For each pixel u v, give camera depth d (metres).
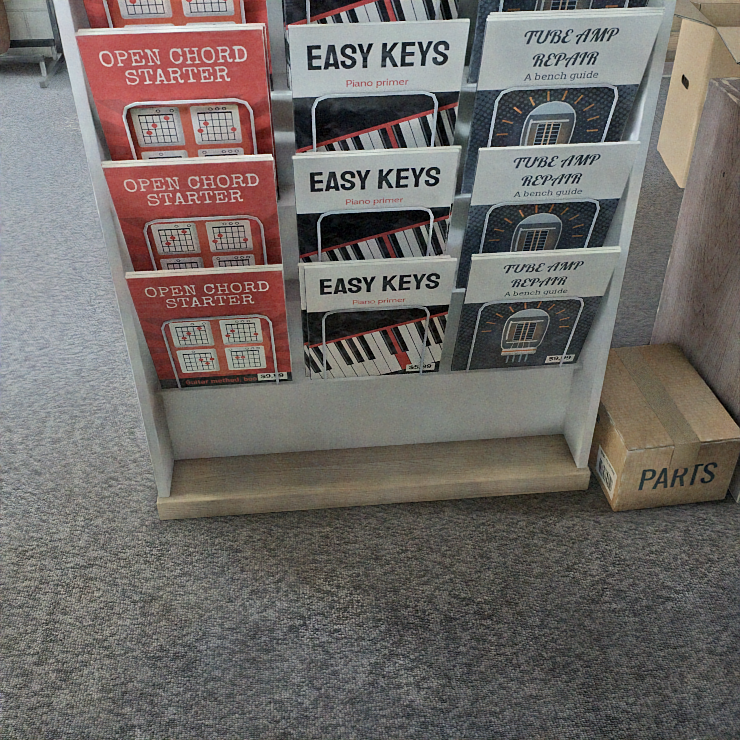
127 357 2.014
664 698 1.298
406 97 1.180
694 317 1.750
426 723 1.268
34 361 2.004
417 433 1.680
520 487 1.631
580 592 1.457
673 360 1.717
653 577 1.482
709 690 1.308
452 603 1.441
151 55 1.090
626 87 1.199
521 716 1.276
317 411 1.625
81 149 3.014
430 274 1.316
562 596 1.451
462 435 1.694
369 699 1.300
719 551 1.527
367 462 1.654
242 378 1.509
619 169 1.248
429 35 1.102
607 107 1.226
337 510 1.615
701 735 1.250
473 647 1.372
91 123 1.165
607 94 1.207
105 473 1.700
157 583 1.480
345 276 1.302
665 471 1.553
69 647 1.379
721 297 1.631
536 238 1.358
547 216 1.318
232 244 1.308
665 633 1.390
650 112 1.228
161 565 1.512
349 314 1.382
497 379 1.618
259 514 1.608
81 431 1.803
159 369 1.464
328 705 1.293
